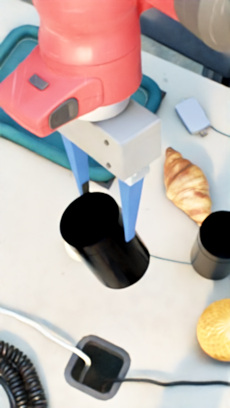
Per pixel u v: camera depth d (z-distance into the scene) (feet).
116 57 1.940
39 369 3.282
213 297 3.427
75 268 3.470
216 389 3.260
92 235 2.497
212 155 3.712
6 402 3.221
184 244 3.526
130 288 3.437
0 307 3.389
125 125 2.117
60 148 3.681
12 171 3.657
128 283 2.700
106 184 3.626
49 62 1.990
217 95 3.850
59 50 1.932
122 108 2.151
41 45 1.989
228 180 3.660
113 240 2.504
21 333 3.344
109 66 1.950
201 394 3.251
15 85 2.022
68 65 1.947
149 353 3.320
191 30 1.860
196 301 3.418
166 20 4.225
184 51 4.344
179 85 3.868
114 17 1.848
